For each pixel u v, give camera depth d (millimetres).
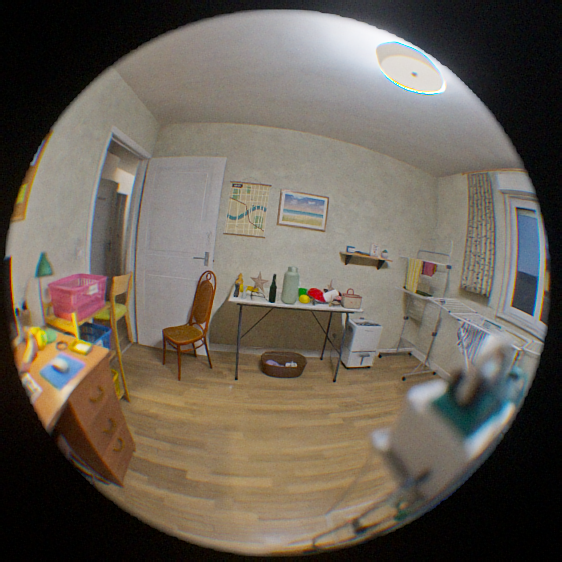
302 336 2684
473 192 1752
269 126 2194
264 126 2198
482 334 1248
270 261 2486
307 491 918
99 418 652
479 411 200
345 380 2246
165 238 2171
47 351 597
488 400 207
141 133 1681
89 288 990
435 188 2544
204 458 1096
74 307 867
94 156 1087
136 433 1116
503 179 1179
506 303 1444
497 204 1470
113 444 696
